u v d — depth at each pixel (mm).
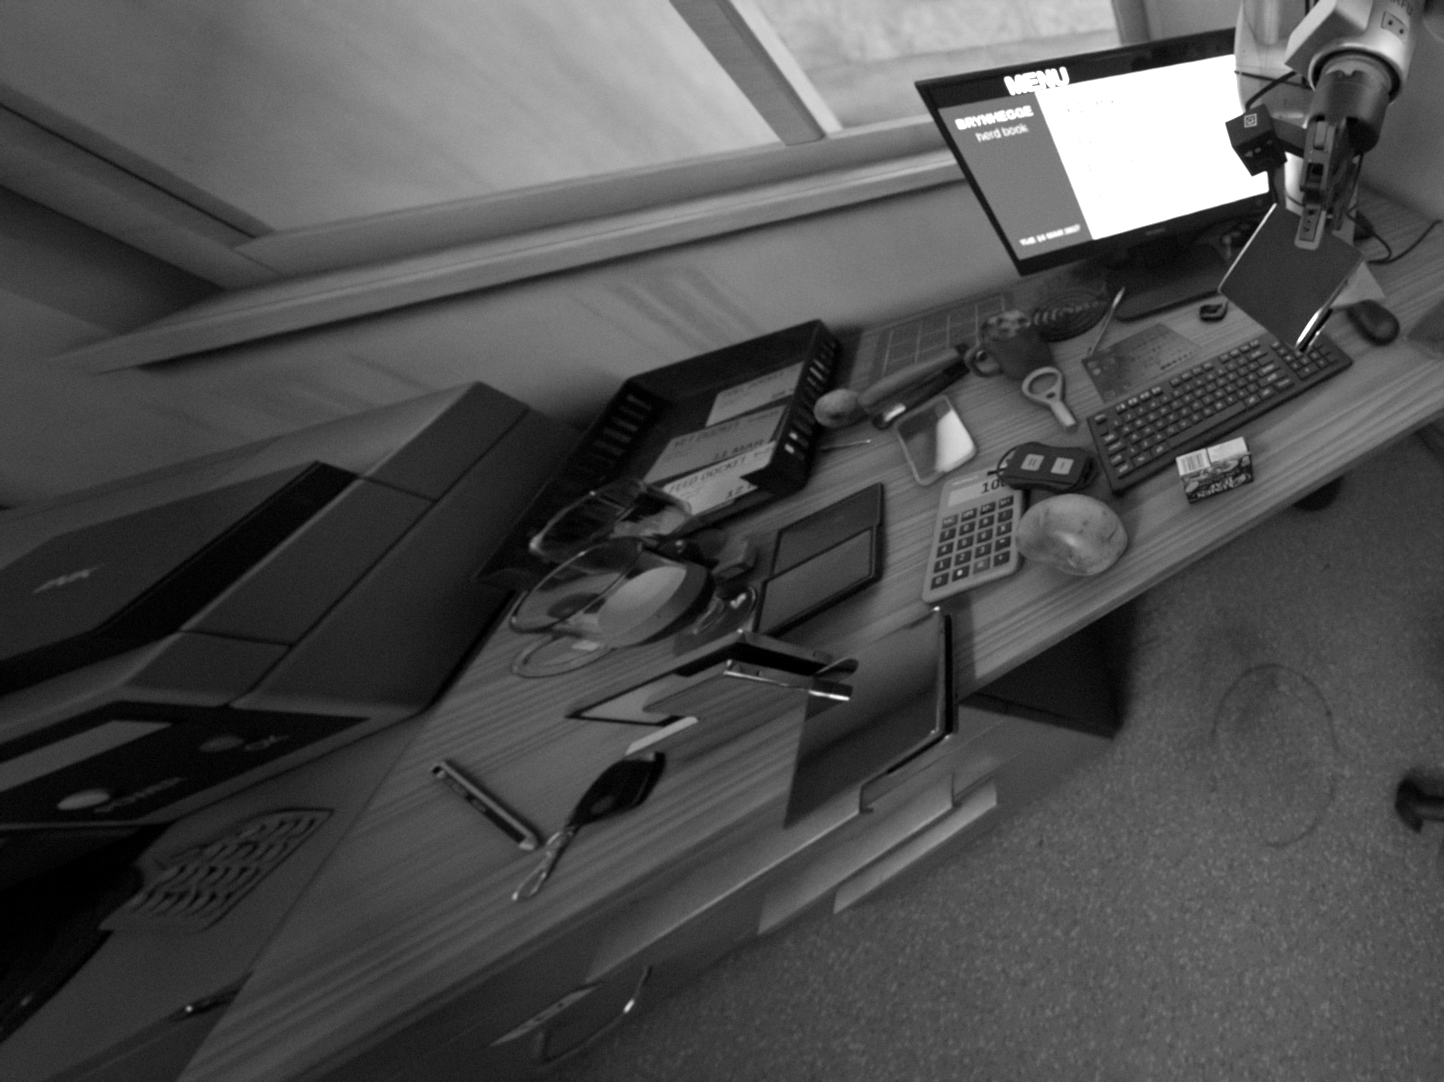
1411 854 767
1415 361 680
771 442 629
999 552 485
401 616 444
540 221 642
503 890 330
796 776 342
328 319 526
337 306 524
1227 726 907
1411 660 971
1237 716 918
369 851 349
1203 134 731
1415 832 785
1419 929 708
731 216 647
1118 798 839
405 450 487
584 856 340
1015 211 677
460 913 323
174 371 512
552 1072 660
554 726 403
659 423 674
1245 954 701
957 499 531
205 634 358
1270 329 390
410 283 541
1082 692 795
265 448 494
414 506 478
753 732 391
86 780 342
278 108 1029
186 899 352
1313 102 411
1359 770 848
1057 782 861
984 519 510
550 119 1607
